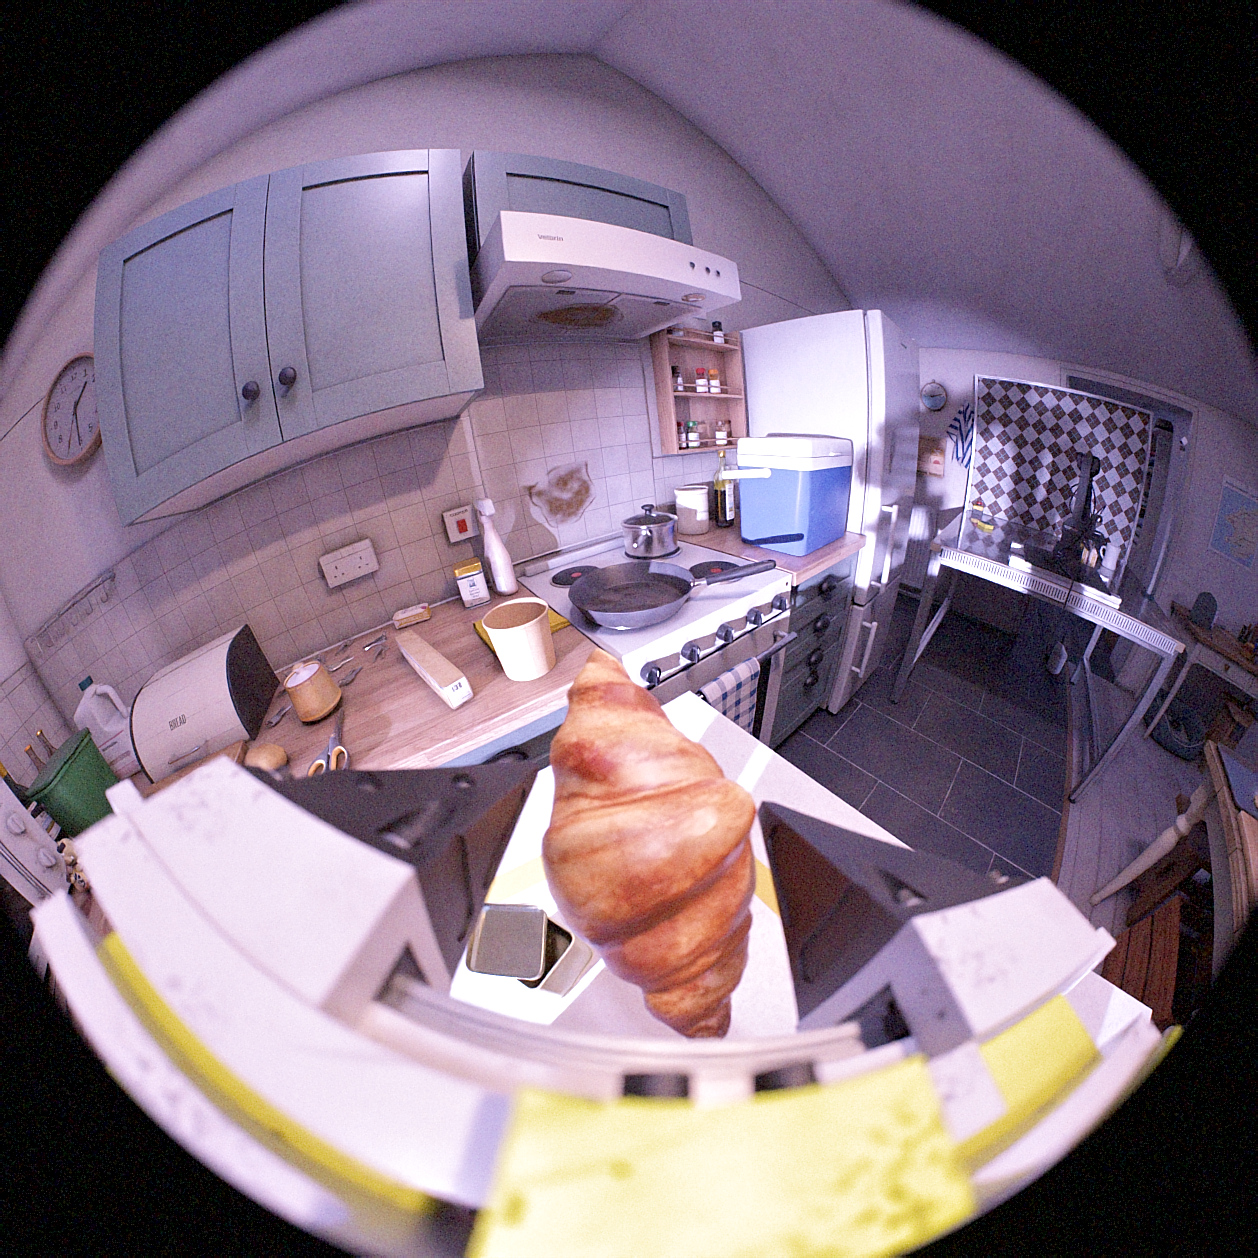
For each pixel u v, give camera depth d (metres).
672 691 0.747
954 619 2.098
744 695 0.790
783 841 0.075
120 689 0.371
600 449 1.087
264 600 0.658
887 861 0.053
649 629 0.714
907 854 0.055
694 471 1.335
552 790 0.458
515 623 0.653
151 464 0.237
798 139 0.533
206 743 0.410
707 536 1.224
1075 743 0.926
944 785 1.079
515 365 0.833
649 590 0.847
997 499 1.462
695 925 0.068
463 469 0.877
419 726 0.517
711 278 0.585
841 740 1.431
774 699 1.071
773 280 1.174
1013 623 1.749
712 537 1.208
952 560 1.069
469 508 0.903
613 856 0.073
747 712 0.827
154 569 0.415
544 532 1.089
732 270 0.601
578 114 0.439
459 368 0.534
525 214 0.352
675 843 0.073
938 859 0.050
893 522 1.039
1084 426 0.790
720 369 1.219
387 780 0.056
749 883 0.077
